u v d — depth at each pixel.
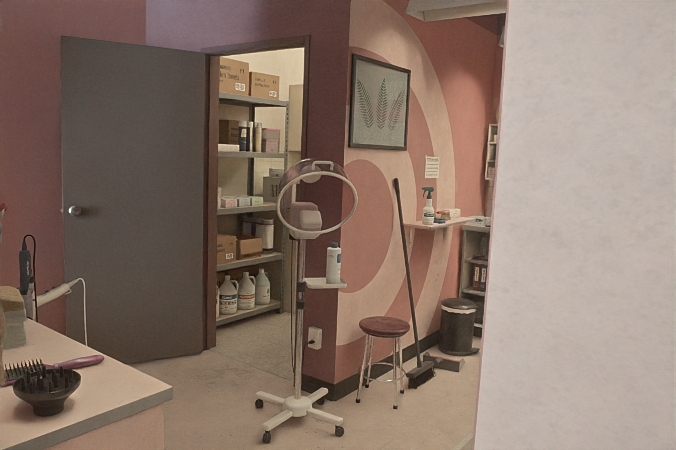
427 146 3.730
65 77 3.119
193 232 3.639
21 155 3.341
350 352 3.242
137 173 3.402
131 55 3.290
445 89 3.854
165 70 3.406
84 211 3.270
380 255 3.393
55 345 1.502
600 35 0.132
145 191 3.442
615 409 0.136
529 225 0.146
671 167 0.125
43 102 3.411
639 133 0.128
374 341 3.451
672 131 0.124
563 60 0.137
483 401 0.158
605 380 0.137
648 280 0.130
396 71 3.292
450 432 2.838
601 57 0.132
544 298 0.145
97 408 1.155
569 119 0.138
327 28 2.970
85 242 3.296
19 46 3.256
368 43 3.039
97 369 1.357
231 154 4.144
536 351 0.147
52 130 3.478
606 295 0.136
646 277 0.130
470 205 4.436
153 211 3.484
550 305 0.144
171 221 3.553
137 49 3.303
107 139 3.284
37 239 3.478
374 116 3.154
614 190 0.133
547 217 0.143
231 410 2.983
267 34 3.233
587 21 0.133
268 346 3.987
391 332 3.024
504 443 0.155
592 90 0.134
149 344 3.583
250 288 4.519
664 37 0.124
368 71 3.055
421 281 3.882
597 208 0.135
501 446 0.156
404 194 3.549
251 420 2.882
